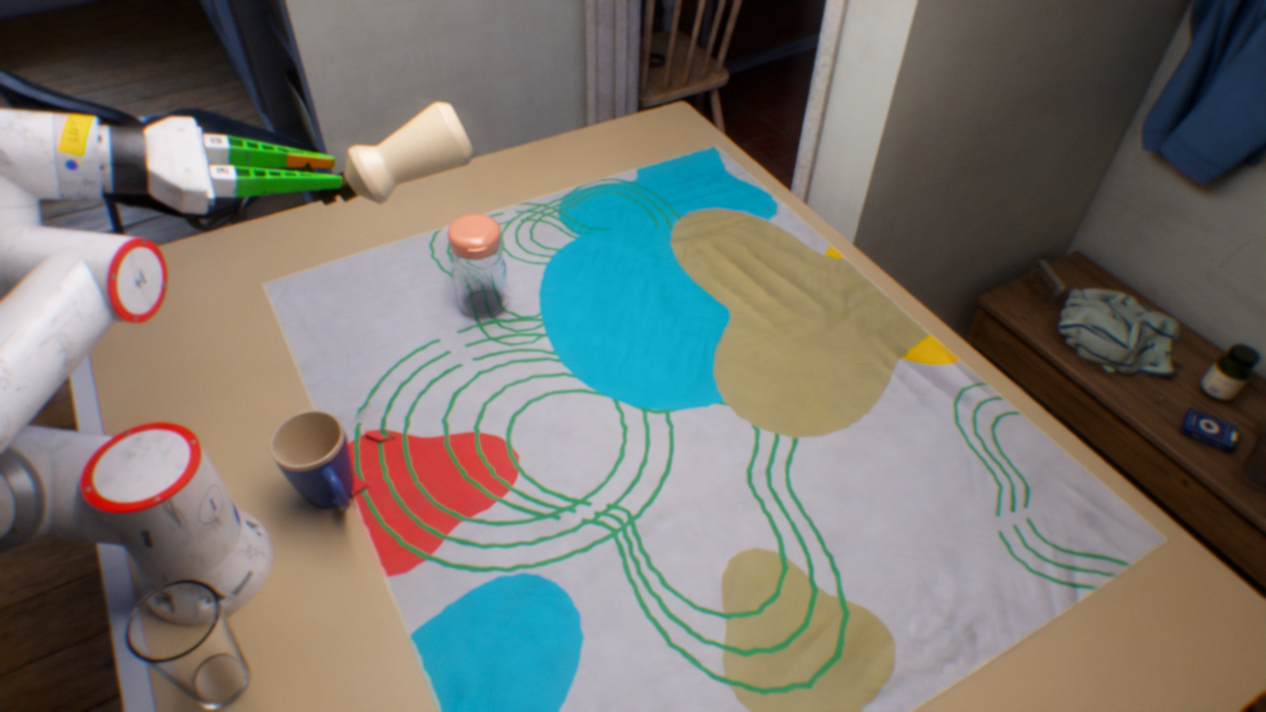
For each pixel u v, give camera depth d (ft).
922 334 4.474
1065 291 6.569
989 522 3.675
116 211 7.848
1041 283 6.467
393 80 6.785
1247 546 5.384
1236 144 5.408
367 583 3.401
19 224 2.544
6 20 12.611
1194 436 5.556
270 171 2.887
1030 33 4.909
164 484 2.869
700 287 4.685
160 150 2.731
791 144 10.820
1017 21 4.773
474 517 3.624
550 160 5.508
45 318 2.315
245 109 11.056
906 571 3.500
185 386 4.093
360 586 3.391
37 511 2.834
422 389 4.116
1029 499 3.764
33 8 12.762
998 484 3.816
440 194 5.221
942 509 3.714
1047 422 4.080
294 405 4.029
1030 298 6.501
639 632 3.285
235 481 3.721
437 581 3.412
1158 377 5.958
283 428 3.478
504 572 3.448
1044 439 4.003
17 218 2.535
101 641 6.065
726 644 3.261
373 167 3.016
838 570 3.495
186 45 12.212
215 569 3.176
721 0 8.158
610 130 5.777
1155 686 3.192
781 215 5.160
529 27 7.106
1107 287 6.618
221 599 3.242
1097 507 3.744
